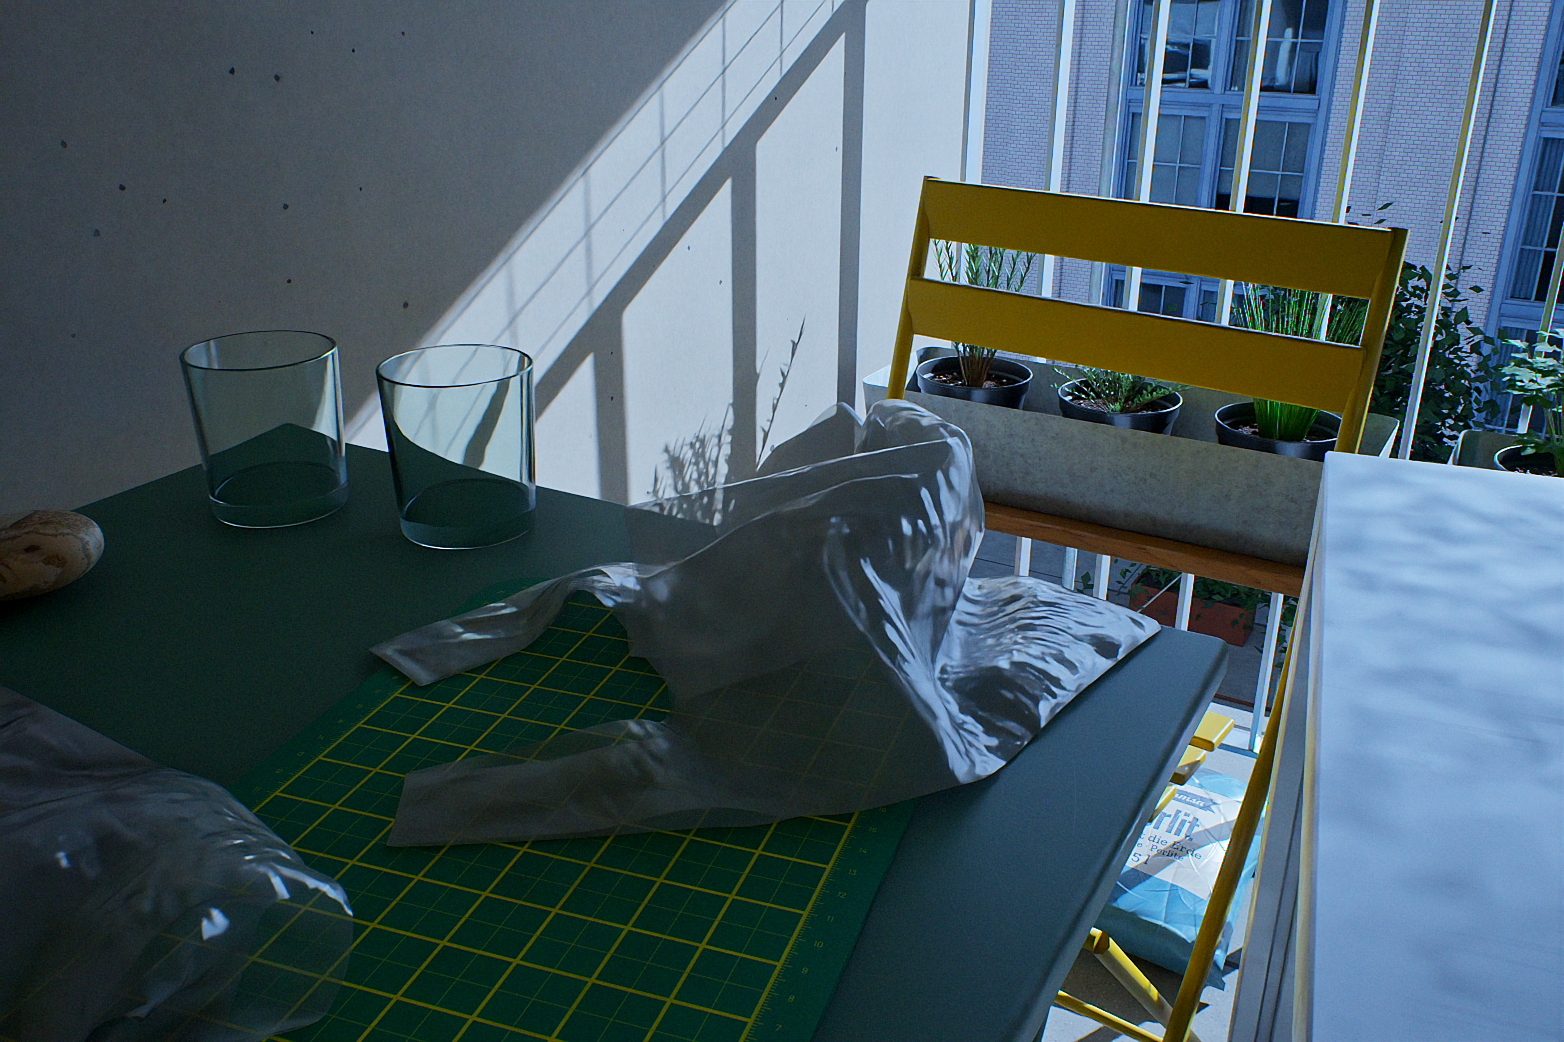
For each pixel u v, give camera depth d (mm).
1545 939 384
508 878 454
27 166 760
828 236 1559
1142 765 525
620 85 1187
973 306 1146
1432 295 1434
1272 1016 868
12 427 783
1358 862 416
